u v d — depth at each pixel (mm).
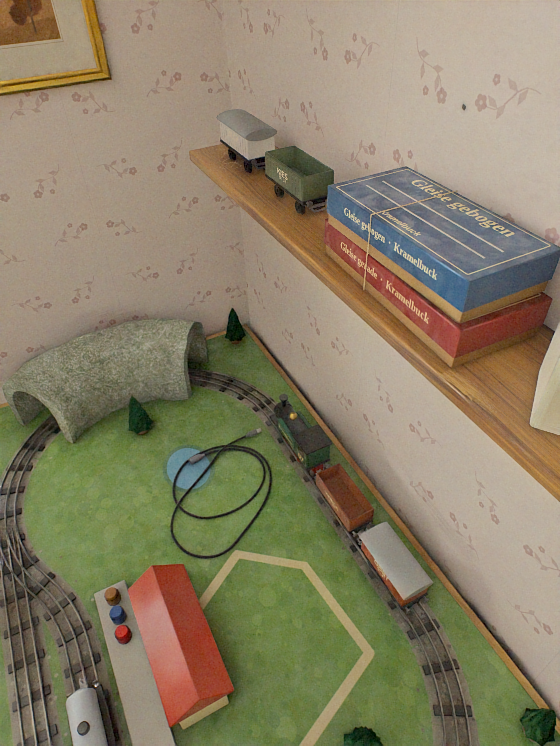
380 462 1083
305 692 808
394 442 1000
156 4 984
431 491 936
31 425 1239
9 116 981
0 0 869
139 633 861
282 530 1015
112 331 1228
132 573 959
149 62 1036
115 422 1238
